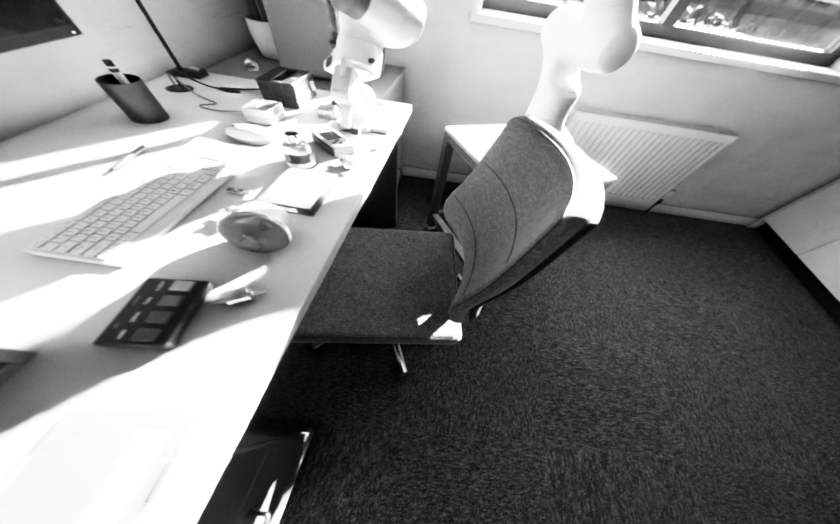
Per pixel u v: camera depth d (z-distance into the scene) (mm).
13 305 381
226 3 1038
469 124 1506
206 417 327
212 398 340
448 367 1090
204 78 886
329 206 579
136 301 385
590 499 879
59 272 419
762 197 1742
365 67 571
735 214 1893
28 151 578
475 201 655
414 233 911
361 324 691
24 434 299
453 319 593
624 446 986
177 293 400
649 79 1230
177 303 385
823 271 1529
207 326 394
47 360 345
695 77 1206
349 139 707
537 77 1268
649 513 875
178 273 441
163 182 541
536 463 923
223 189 574
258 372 364
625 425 1031
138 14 783
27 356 339
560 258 1543
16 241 443
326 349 1079
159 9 830
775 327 1411
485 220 612
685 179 1681
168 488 285
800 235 1660
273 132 733
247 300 410
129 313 374
